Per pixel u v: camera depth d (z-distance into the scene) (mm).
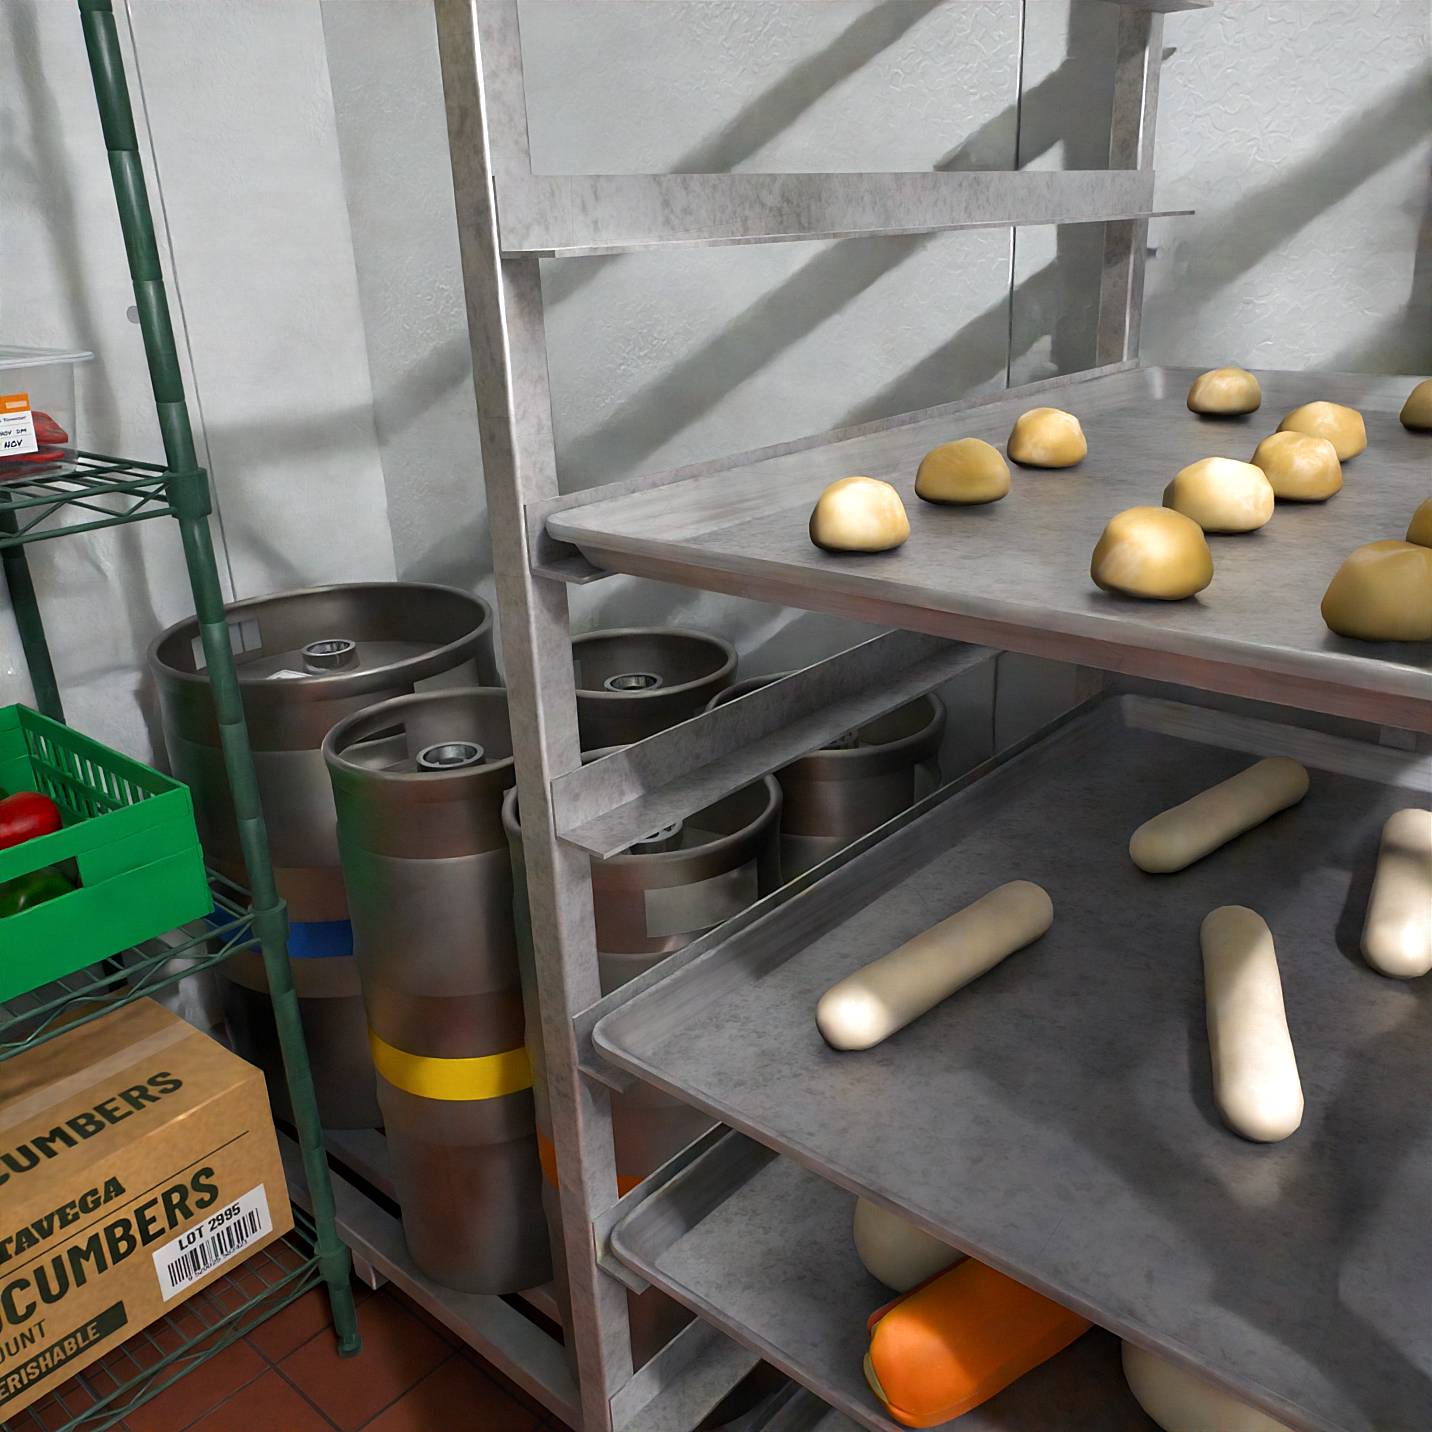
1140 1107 654
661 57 1311
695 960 757
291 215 1671
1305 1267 553
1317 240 964
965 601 448
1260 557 566
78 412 1526
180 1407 1463
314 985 1515
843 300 1254
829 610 510
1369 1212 581
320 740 1408
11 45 1393
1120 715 1127
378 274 1723
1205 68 979
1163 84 1003
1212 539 599
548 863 667
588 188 583
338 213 1720
